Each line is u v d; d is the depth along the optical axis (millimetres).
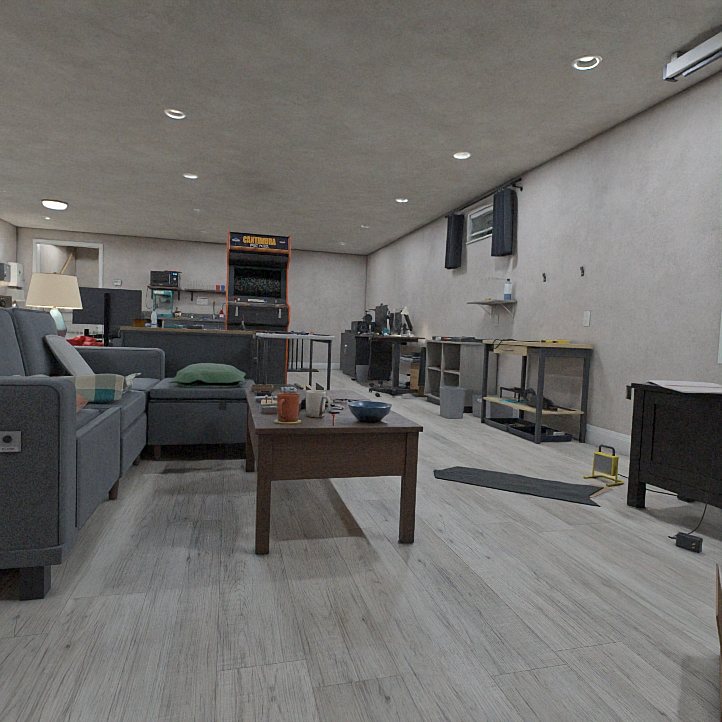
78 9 2567
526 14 2467
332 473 1787
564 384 4173
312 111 3652
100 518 2000
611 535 2033
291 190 5741
